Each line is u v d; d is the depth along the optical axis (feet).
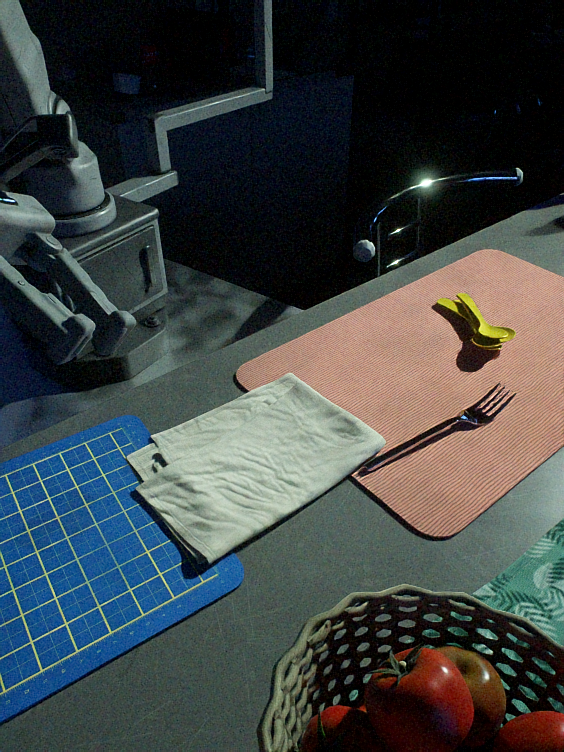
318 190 7.806
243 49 7.828
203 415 2.088
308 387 2.121
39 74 2.236
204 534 1.670
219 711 1.345
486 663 1.195
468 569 1.624
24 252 1.504
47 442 1.999
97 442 1.982
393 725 1.011
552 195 11.184
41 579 1.589
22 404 2.899
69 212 2.668
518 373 2.264
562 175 11.961
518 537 1.704
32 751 1.283
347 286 8.640
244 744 1.293
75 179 2.593
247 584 1.590
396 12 8.474
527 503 1.798
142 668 1.419
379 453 1.945
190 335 3.344
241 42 7.762
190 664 1.427
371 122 9.920
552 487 1.846
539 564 1.633
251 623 1.506
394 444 1.976
